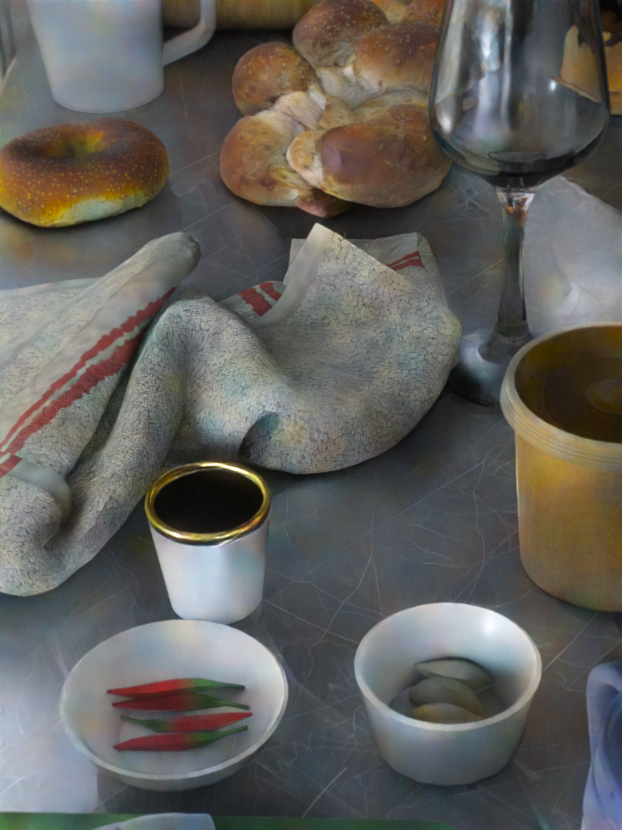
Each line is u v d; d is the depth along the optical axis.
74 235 1.018
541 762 0.688
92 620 0.760
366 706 0.676
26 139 1.052
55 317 0.898
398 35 1.039
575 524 0.730
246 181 1.016
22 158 1.027
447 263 0.980
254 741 0.684
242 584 0.729
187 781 0.655
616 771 0.543
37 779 0.689
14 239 1.017
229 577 0.723
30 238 1.017
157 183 1.038
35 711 0.718
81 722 0.689
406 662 0.710
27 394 0.845
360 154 0.988
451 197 1.038
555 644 0.739
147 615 0.762
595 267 0.972
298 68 1.034
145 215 1.033
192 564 0.717
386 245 0.972
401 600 0.764
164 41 1.223
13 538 0.758
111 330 0.864
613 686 0.620
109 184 1.015
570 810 0.668
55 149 1.053
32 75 1.188
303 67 1.036
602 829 0.542
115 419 0.858
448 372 0.858
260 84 1.034
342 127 0.995
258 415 0.797
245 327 0.836
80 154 1.069
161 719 0.698
